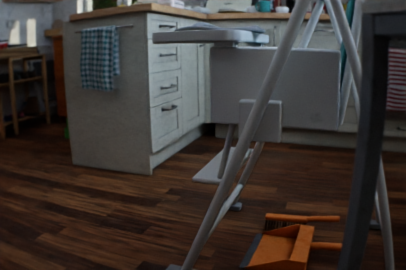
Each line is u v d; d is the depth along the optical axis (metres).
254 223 1.354
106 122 1.894
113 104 1.848
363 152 0.427
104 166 1.978
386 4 0.341
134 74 1.758
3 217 1.349
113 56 1.736
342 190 1.624
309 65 0.803
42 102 3.281
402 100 1.928
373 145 0.419
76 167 2.009
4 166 2.014
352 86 1.150
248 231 1.295
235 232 1.290
